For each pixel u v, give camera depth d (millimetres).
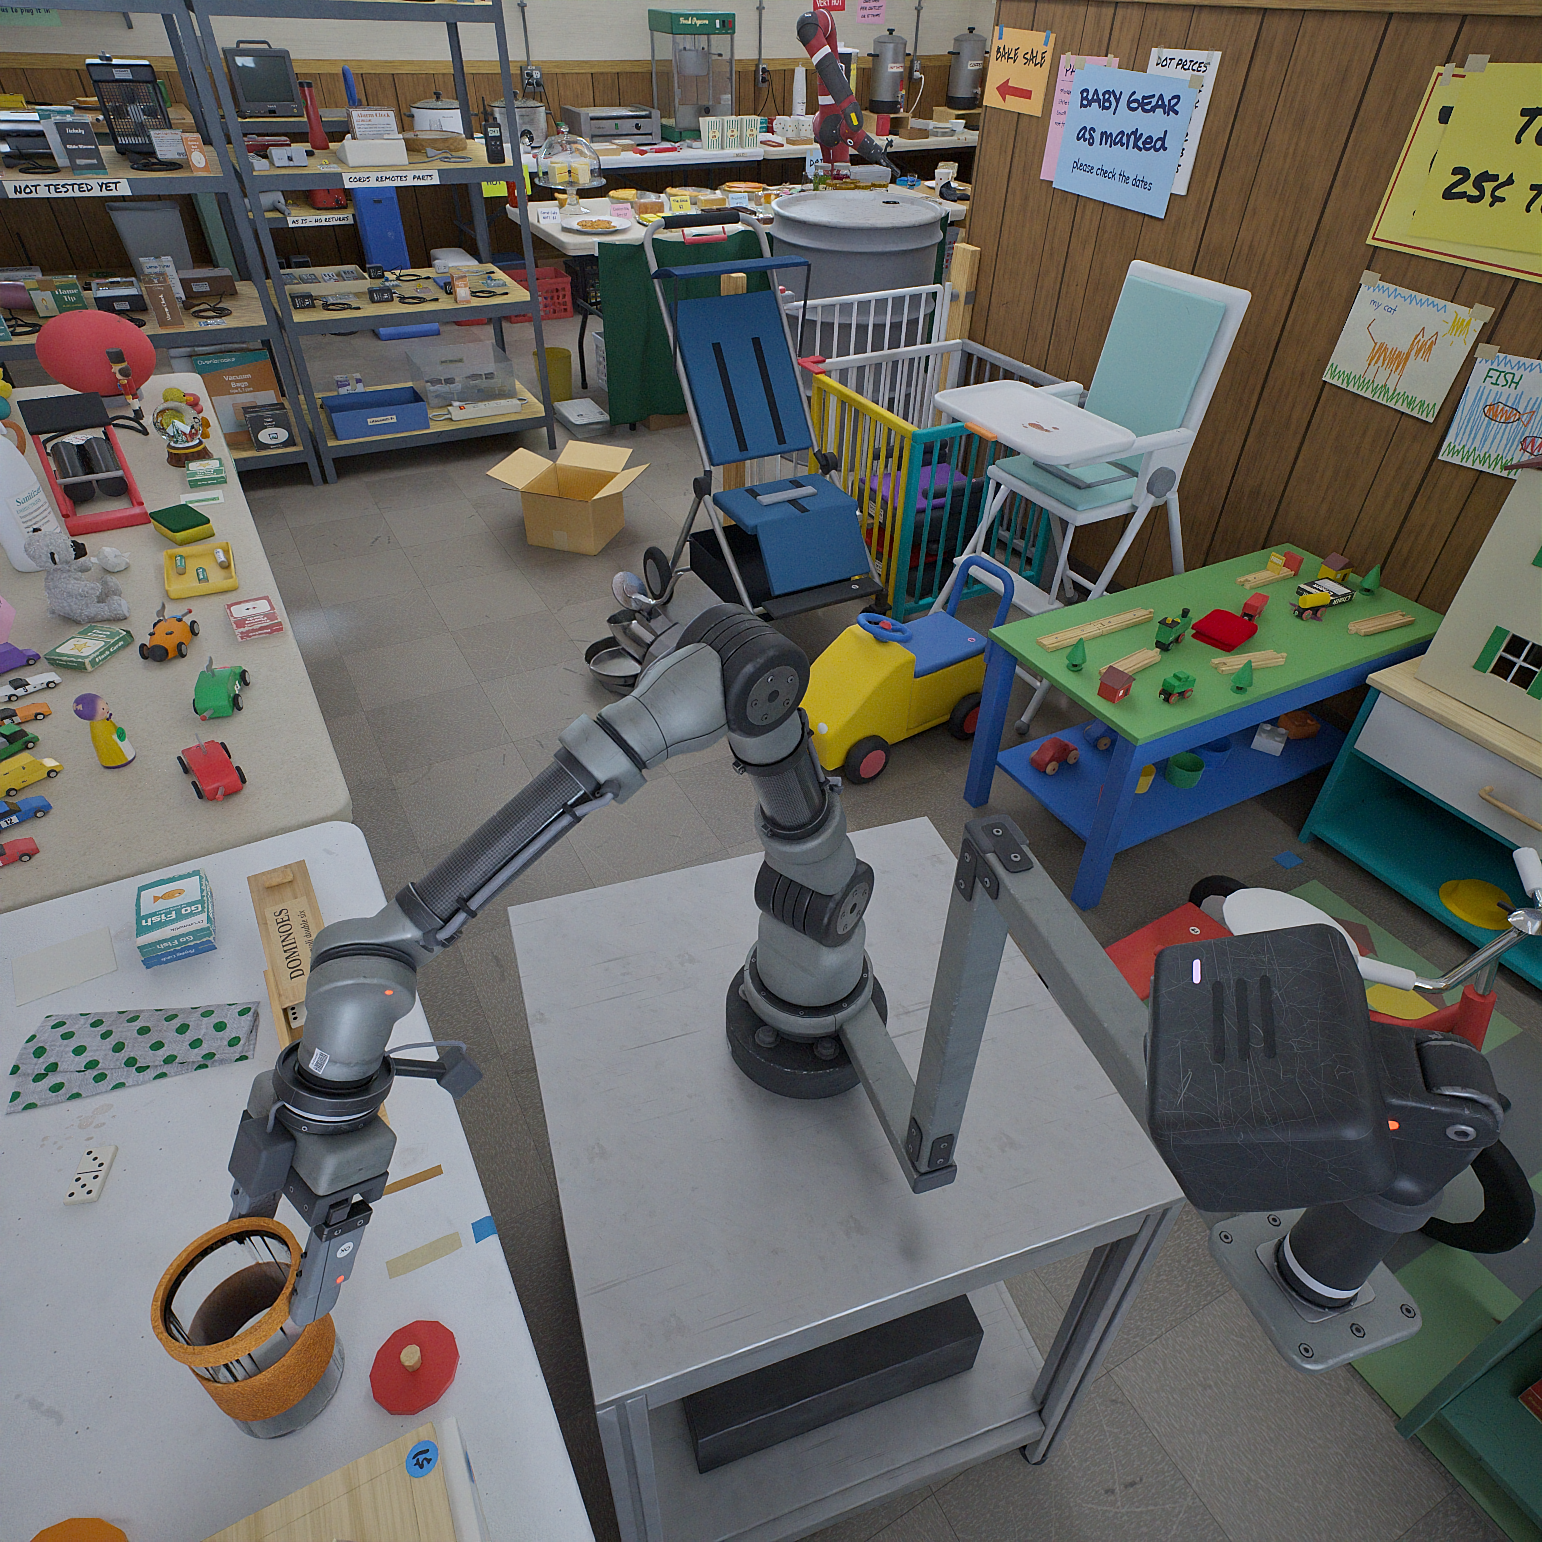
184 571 1678
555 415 4402
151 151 3335
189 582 1660
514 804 634
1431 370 2170
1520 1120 1787
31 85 4677
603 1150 966
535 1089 1784
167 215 4792
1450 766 1987
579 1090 1016
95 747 1271
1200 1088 343
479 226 4086
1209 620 2126
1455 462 2178
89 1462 710
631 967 1141
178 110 4744
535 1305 1502
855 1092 1021
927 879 1263
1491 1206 1490
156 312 3288
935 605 2910
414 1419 729
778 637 670
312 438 3828
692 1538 1168
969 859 643
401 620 3031
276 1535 593
